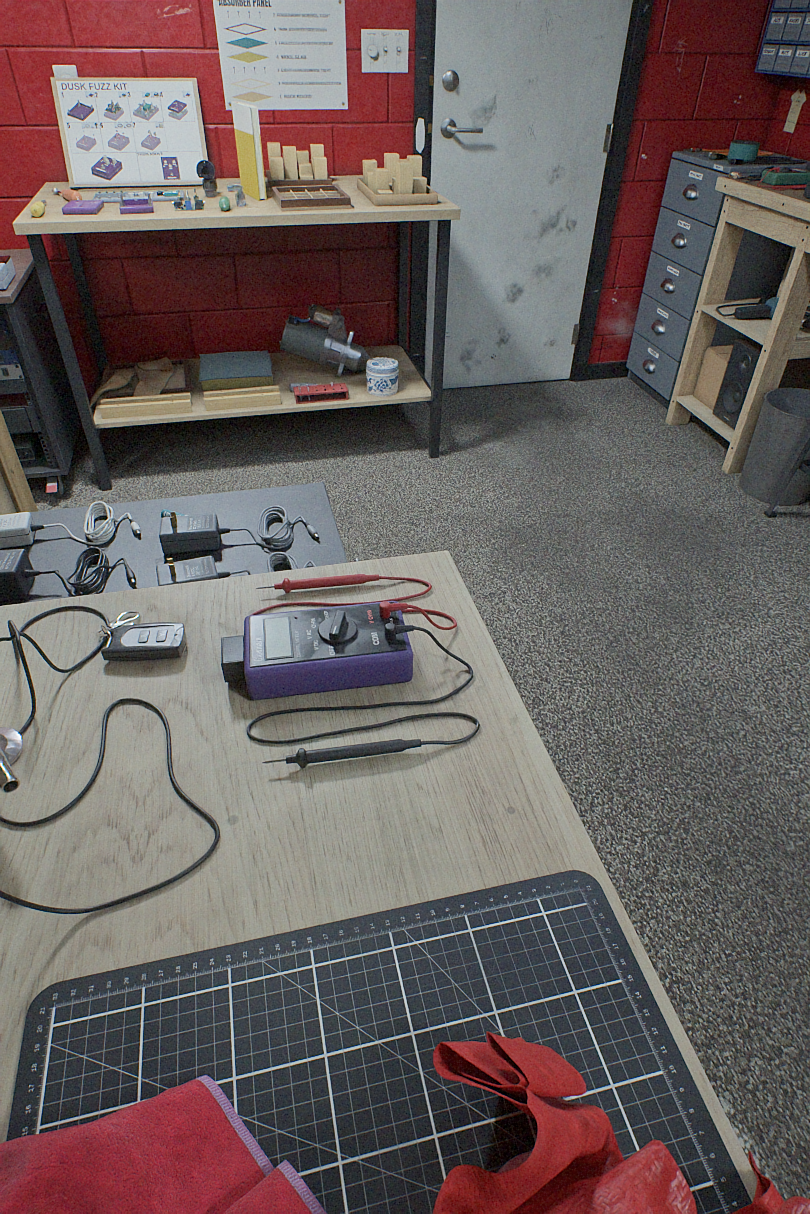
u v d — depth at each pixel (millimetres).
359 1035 403
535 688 1814
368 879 479
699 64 2661
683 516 2459
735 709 1768
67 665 632
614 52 2575
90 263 2615
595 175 2823
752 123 2835
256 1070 389
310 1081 385
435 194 2210
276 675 584
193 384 2673
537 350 3236
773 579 2186
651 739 1690
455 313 3042
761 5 2587
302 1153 361
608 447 2850
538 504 2506
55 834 502
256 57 2350
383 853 494
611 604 2081
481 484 2608
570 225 2922
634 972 432
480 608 2058
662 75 2656
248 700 602
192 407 2516
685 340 2905
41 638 658
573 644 1945
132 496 2508
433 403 2611
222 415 2488
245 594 713
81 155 2302
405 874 482
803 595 2127
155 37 2263
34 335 2240
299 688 598
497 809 523
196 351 2897
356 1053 396
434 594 717
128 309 2741
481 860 491
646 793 1572
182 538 956
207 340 2880
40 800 523
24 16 2164
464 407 3125
